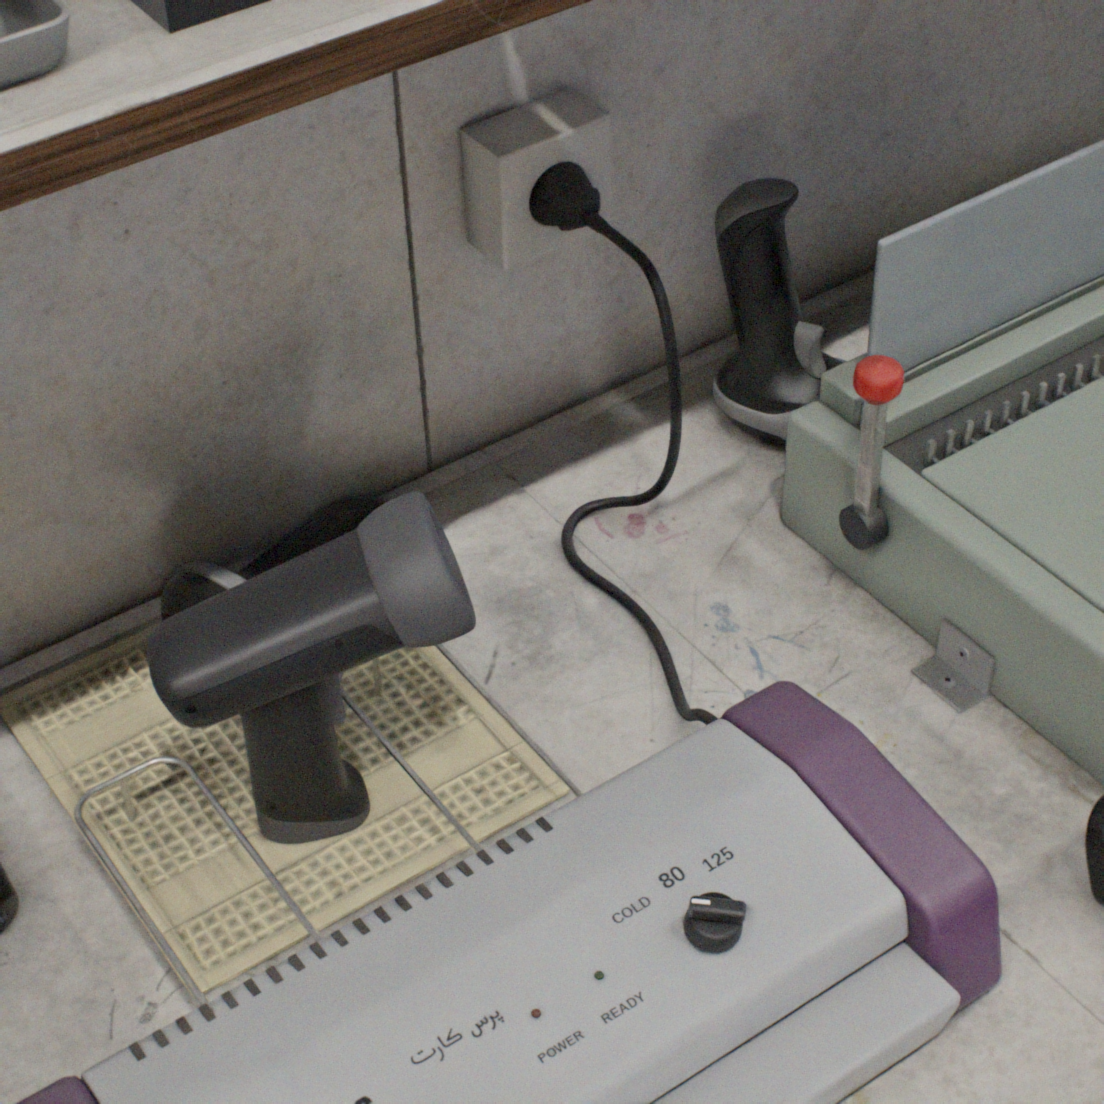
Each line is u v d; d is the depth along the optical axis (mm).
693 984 858
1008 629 1043
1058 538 1051
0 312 1004
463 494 1222
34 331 1022
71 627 1149
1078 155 1117
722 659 1111
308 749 972
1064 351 1170
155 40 733
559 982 855
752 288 1188
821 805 922
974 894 899
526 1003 847
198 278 1064
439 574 903
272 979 862
